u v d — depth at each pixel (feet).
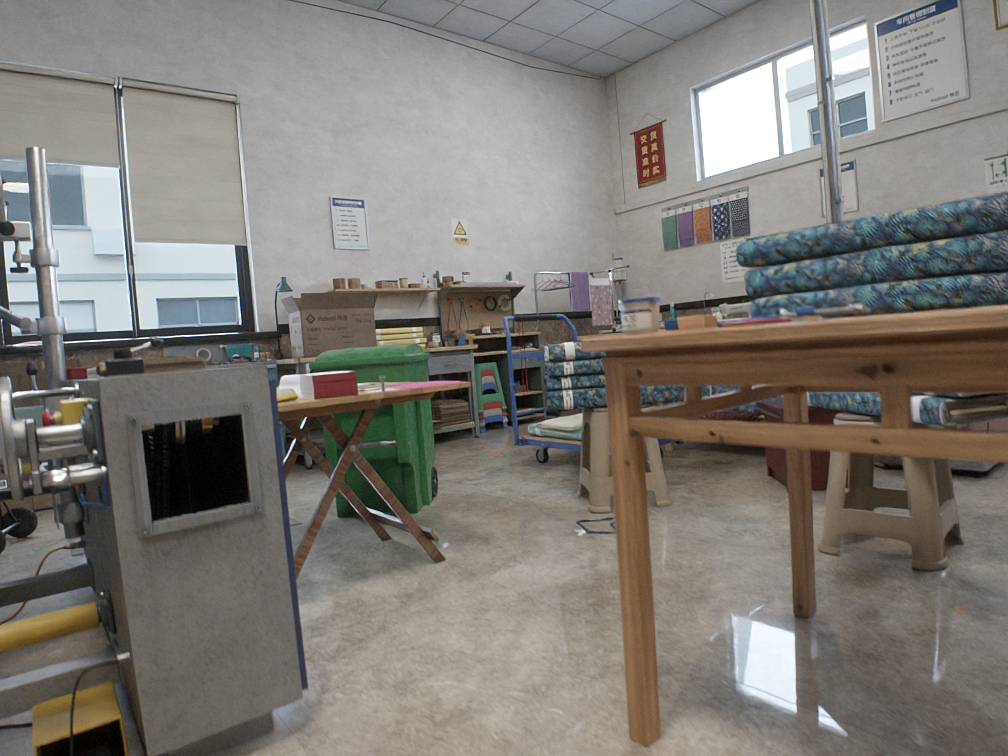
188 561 3.723
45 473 3.642
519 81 21.356
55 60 13.050
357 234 17.516
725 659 4.692
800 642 4.831
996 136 14.528
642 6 18.857
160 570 3.624
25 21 12.687
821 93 9.925
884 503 7.240
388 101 18.191
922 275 3.944
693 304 21.812
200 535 3.769
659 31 20.557
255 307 15.863
